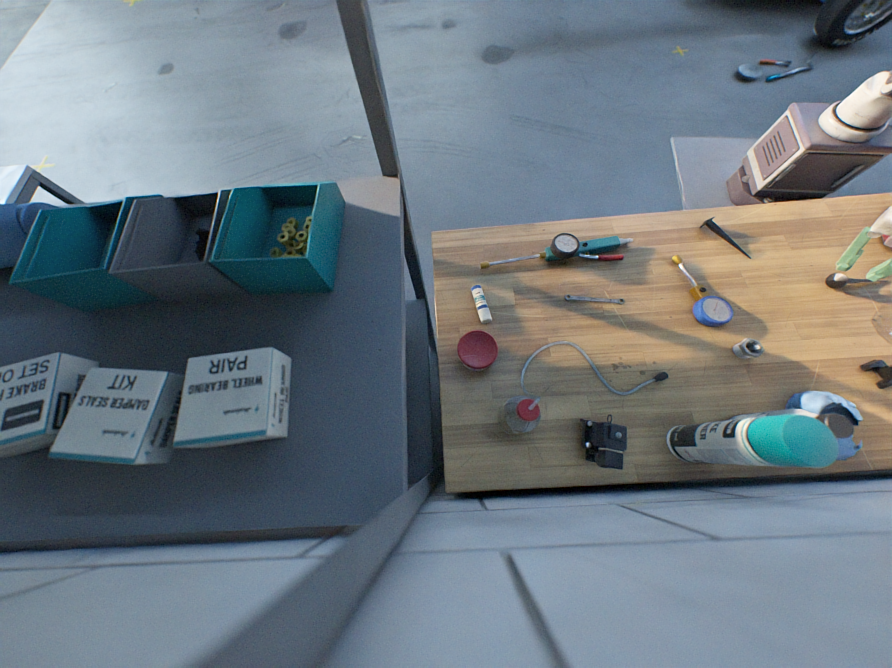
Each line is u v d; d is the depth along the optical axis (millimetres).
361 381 418
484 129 2198
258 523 364
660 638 146
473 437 610
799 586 188
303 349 440
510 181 2011
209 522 368
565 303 701
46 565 317
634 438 591
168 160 2288
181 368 441
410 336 954
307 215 523
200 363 388
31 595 241
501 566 247
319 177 2130
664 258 726
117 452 354
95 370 393
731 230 742
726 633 147
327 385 419
